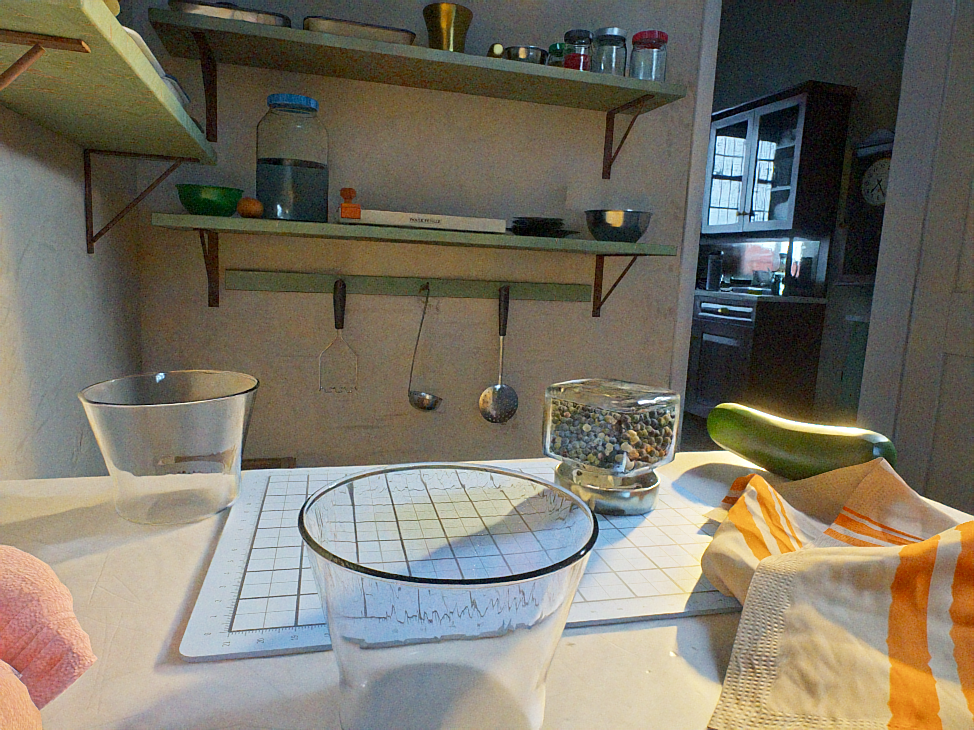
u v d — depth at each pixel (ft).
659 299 5.825
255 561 1.036
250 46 4.155
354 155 4.903
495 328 5.427
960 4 6.238
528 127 5.250
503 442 5.603
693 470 1.664
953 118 6.300
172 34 3.998
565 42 4.801
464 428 5.483
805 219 11.917
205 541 1.118
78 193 3.303
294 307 4.945
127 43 1.759
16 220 2.569
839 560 0.963
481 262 5.308
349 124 4.860
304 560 1.048
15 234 2.561
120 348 4.121
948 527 1.270
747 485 1.359
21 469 2.632
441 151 5.082
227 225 4.005
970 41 6.148
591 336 5.689
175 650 0.809
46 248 2.881
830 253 12.190
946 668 0.787
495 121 5.166
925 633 0.856
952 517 1.290
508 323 5.453
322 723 0.695
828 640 0.818
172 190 4.591
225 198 4.181
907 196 6.926
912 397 6.699
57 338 3.023
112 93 2.141
